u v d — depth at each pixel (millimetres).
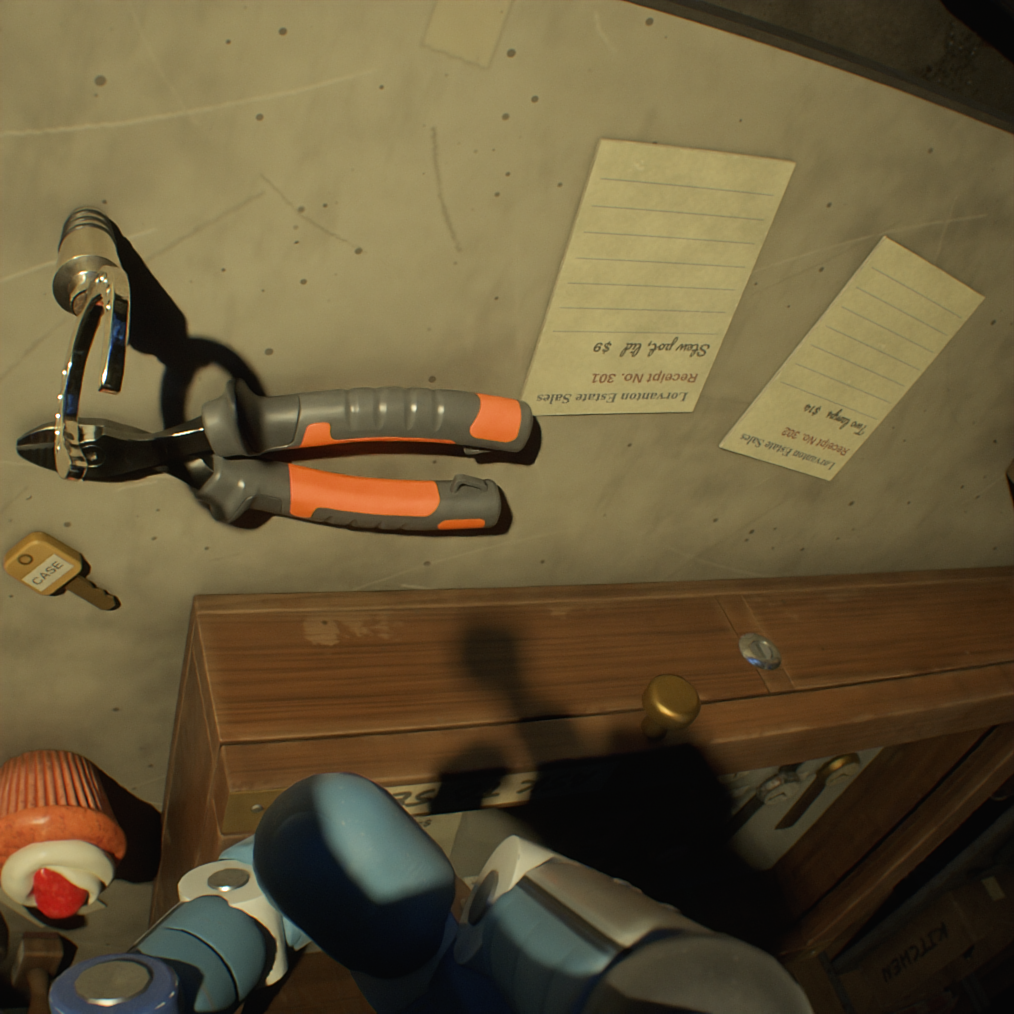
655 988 74
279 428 383
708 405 481
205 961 140
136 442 376
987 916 2231
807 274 442
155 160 316
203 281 354
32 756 496
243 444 380
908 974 2325
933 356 506
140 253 338
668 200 390
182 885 158
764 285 439
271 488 402
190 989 134
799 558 596
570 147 363
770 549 580
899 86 384
